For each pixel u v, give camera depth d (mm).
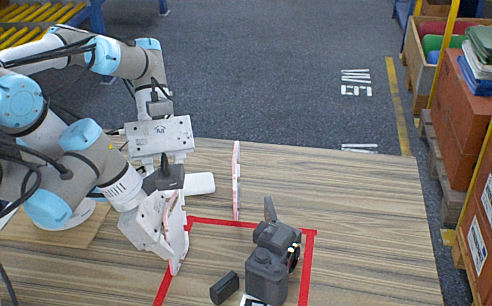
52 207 669
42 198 670
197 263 938
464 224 1981
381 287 890
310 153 1228
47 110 751
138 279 909
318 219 1033
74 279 912
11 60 760
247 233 1001
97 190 868
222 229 1011
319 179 1142
